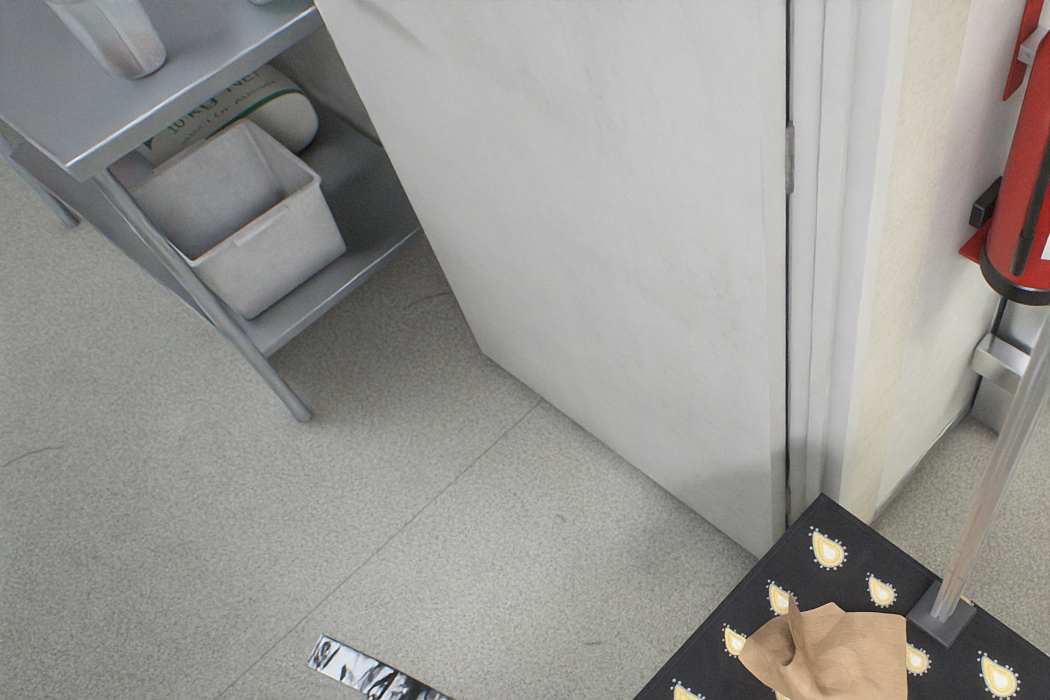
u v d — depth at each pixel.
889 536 1.980
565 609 1.905
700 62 0.928
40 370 2.154
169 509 2.000
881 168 0.954
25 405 2.112
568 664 1.855
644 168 1.137
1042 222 1.204
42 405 2.113
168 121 1.479
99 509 1.999
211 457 2.056
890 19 0.799
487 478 2.036
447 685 1.835
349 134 2.174
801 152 0.999
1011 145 1.191
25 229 2.338
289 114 2.068
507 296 1.784
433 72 1.315
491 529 1.983
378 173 2.121
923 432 1.896
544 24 1.054
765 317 1.208
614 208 1.259
